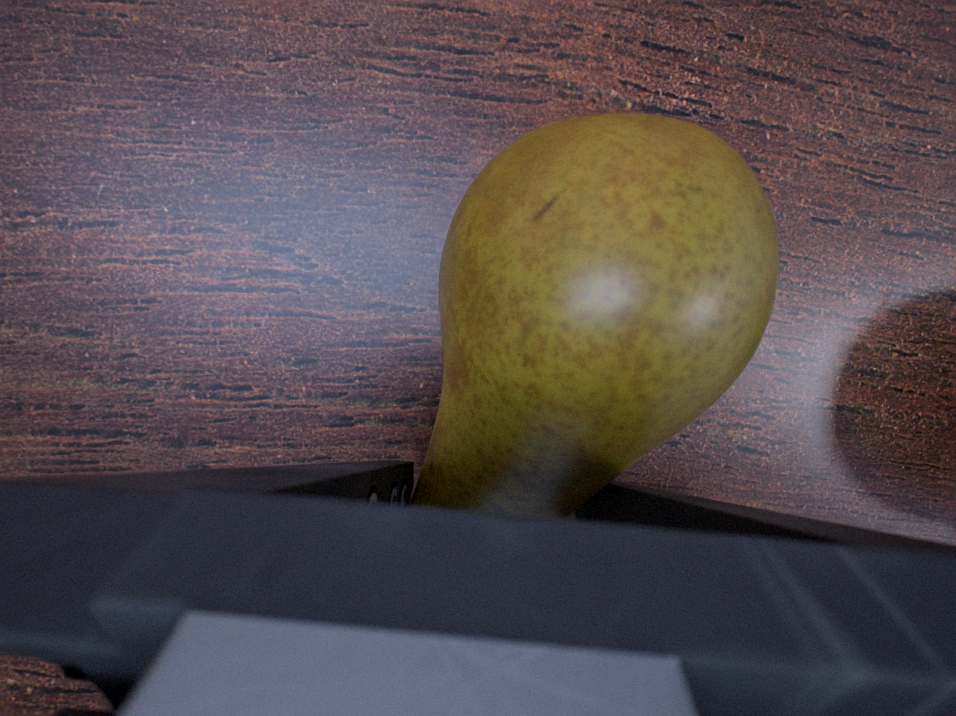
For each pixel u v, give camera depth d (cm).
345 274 13.0
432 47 12.6
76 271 12.4
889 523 15.6
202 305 12.8
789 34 13.4
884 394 15.0
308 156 12.6
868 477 15.3
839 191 14.1
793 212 14.0
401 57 12.5
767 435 14.8
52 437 12.8
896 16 13.7
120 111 12.0
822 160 13.9
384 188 12.9
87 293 12.5
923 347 15.0
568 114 13.1
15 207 12.1
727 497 14.9
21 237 12.1
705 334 6.5
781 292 14.3
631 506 8.0
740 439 14.7
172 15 11.9
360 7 12.3
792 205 14.0
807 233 14.2
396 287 13.2
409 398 13.6
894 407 15.1
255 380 13.1
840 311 14.6
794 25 13.4
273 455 13.4
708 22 13.2
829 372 14.8
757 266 6.7
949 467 15.6
